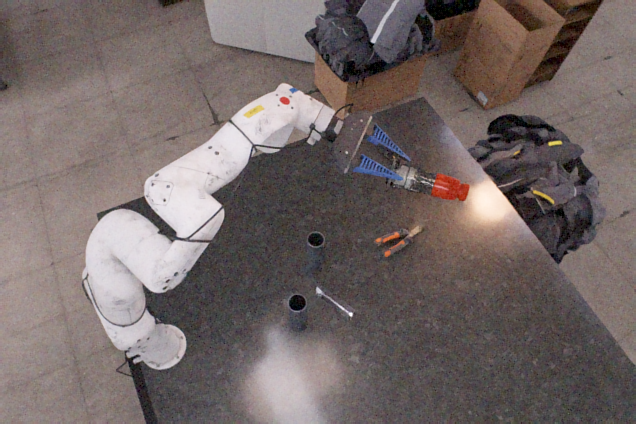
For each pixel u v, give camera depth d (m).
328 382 1.144
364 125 0.927
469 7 2.821
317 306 1.246
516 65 2.498
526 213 1.566
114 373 1.894
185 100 2.713
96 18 3.066
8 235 2.191
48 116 2.594
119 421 1.799
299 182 1.453
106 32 2.995
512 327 1.245
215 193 1.414
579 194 1.609
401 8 2.239
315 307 1.244
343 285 1.282
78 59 2.849
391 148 0.942
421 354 1.194
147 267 0.682
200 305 1.228
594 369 1.195
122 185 2.379
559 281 1.325
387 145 0.953
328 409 1.111
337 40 2.287
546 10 2.411
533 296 1.296
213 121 2.640
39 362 1.895
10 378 1.852
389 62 2.298
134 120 2.612
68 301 2.041
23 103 2.636
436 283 1.301
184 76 2.816
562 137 1.741
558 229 1.575
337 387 1.139
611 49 3.223
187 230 0.665
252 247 1.326
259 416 1.093
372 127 0.940
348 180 1.468
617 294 2.217
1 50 2.862
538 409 1.135
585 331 1.249
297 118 0.809
